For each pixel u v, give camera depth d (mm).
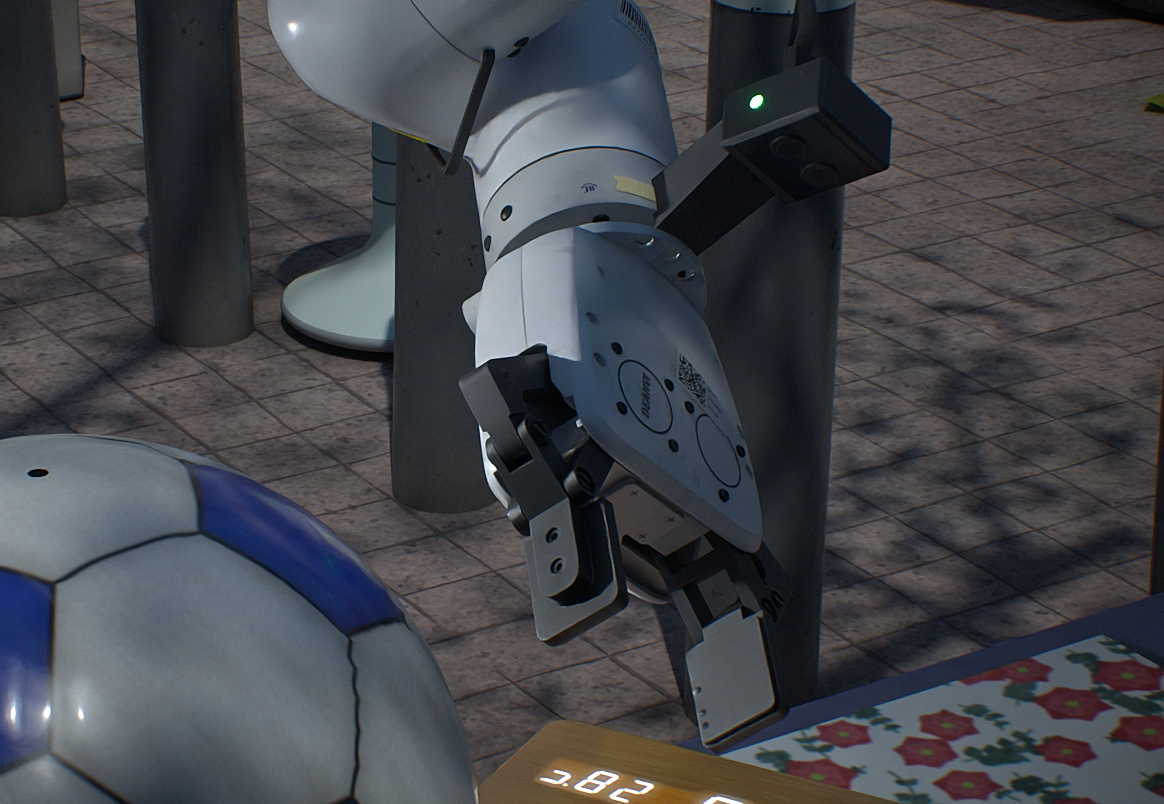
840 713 1110
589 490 935
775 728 1100
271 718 703
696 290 1043
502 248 1039
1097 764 1067
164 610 706
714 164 1019
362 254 3604
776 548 2602
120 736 686
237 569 725
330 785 708
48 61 3969
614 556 914
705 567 996
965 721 1097
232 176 3515
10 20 3914
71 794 680
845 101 998
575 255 1000
